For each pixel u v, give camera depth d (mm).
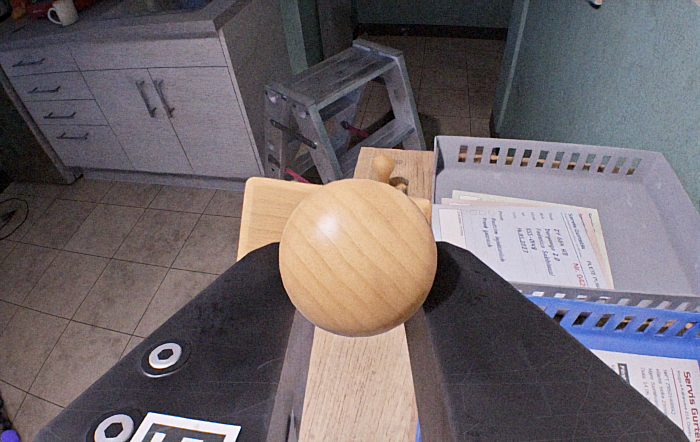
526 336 65
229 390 55
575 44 967
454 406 52
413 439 347
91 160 1877
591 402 52
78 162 1909
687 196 452
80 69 1453
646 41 613
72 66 1447
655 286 434
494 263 465
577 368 58
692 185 482
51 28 1364
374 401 373
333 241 62
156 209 1885
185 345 63
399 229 64
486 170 592
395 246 63
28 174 2015
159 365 58
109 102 1563
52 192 2040
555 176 576
